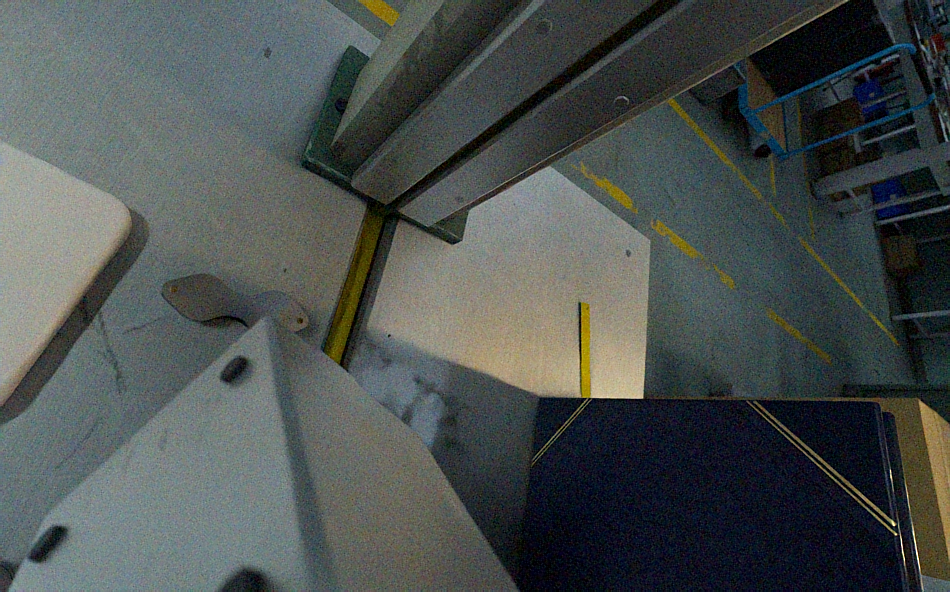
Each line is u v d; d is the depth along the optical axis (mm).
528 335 352
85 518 81
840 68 2802
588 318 399
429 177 253
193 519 60
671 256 2065
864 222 4761
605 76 162
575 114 181
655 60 152
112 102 214
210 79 244
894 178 5649
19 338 171
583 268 412
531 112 186
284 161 260
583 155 1789
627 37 150
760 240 2796
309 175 268
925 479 1051
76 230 188
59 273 182
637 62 154
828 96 4896
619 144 1977
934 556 1001
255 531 51
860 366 3606
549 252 387
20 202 179
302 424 65
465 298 321
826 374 3063
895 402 1138
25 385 178
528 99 186
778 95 3062
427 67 189
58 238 184
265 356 86
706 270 2257
